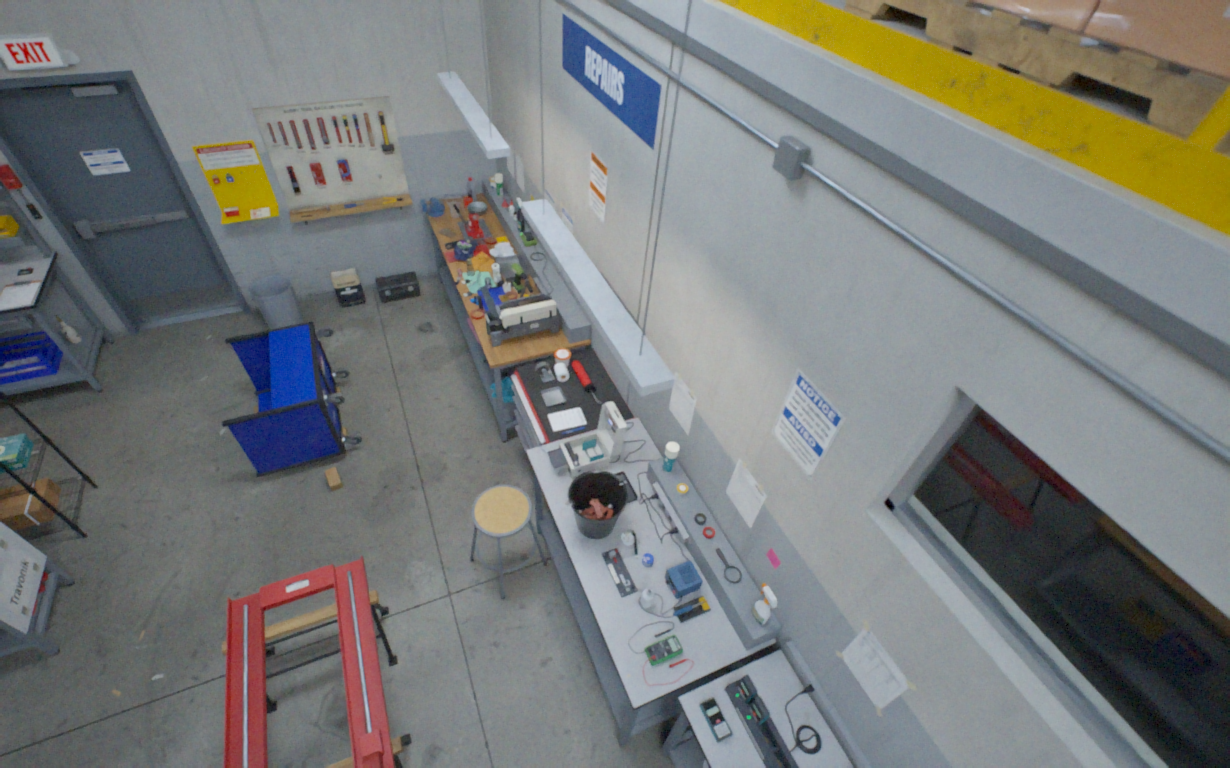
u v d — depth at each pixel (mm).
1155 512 1127
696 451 2977
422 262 5882
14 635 3187
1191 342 988
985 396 1400
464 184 5490
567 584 3542
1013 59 1505
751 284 2172
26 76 3798
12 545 3168
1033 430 1311
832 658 2293
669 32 2207
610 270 3455
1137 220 1015
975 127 1243
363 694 2713
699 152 2273
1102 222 1064
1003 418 1371
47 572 3446
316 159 4815
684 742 2970
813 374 1970
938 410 1545
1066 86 1470
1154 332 1056
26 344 4623
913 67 1381
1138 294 1040
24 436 3572
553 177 4006
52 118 4111
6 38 3606
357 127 4732
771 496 2414
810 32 1642
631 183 2900
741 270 2209
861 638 2087
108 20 3769
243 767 2490
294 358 4141
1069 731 1456
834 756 2349
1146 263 1018
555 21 3285
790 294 1977
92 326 4996
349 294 5564
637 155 2765
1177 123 1231
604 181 3202
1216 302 945
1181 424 1035
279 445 4001
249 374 4524
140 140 4398
